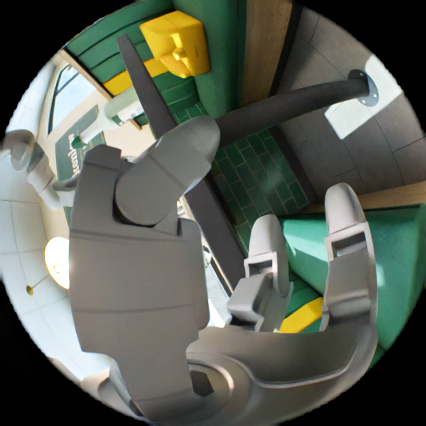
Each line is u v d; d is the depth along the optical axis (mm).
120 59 629
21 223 1107
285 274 104
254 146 1361
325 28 279
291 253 1073
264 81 835
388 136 409
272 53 598
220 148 414
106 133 1477
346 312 52
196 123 51
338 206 82
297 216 855
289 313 804
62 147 1523
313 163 1144
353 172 768
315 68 575
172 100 1213
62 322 1109
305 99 372
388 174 505
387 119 364
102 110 360
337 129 726
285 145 1343
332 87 364
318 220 595
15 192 1069
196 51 513
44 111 1650
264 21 368
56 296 1251
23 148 157
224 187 1365
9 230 852
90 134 417
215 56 545
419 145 227
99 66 596
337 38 282
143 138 1440
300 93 371
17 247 930
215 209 191
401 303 165
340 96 375
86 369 898
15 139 133
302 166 1324
